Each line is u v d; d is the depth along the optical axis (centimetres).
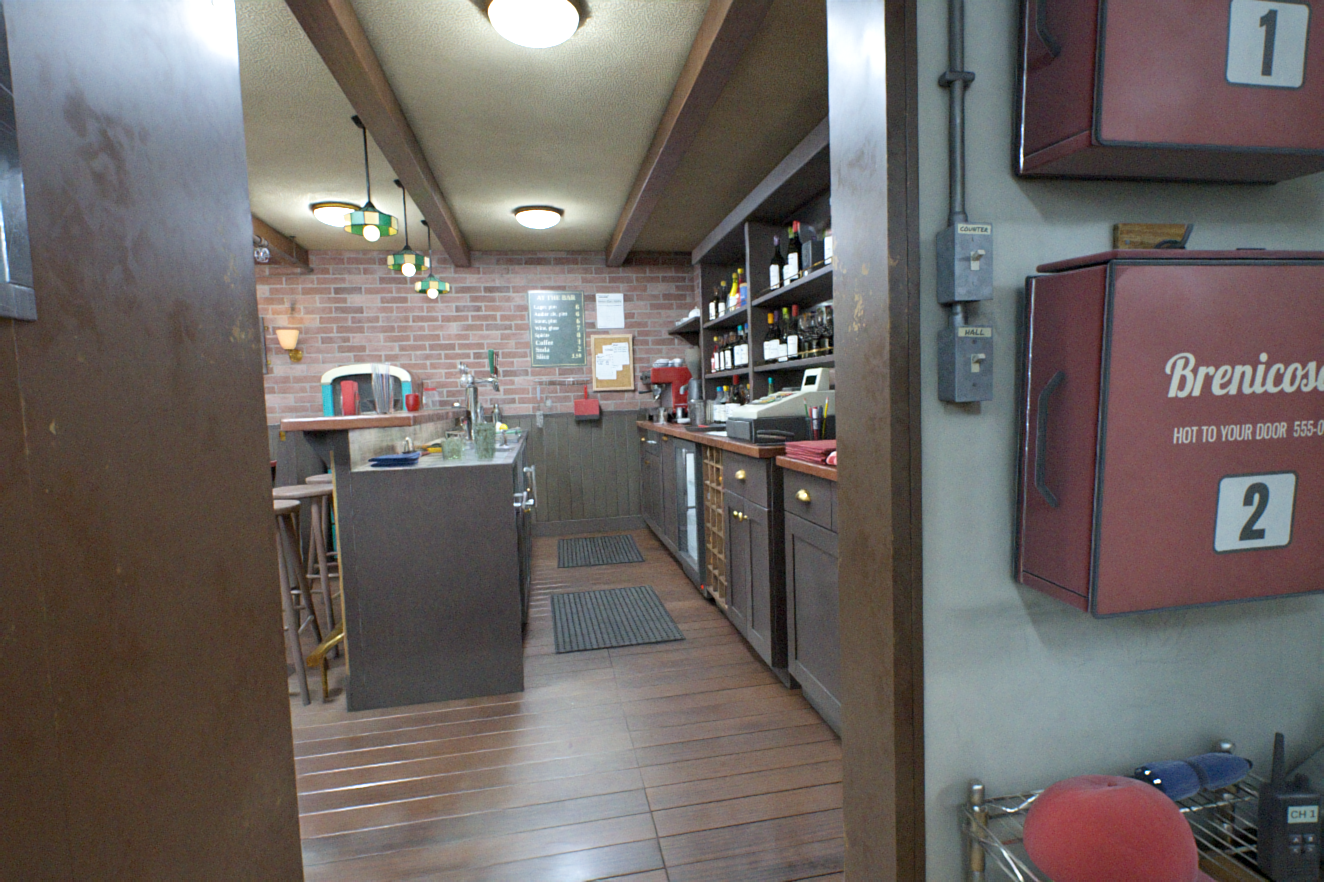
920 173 92.9
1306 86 84.7
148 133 63.8
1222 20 81.0
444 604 247.7
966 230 89.5
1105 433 81.7
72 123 53.2
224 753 72.2
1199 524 85.4
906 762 96.8
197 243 72.0
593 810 180.0
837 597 199.7
